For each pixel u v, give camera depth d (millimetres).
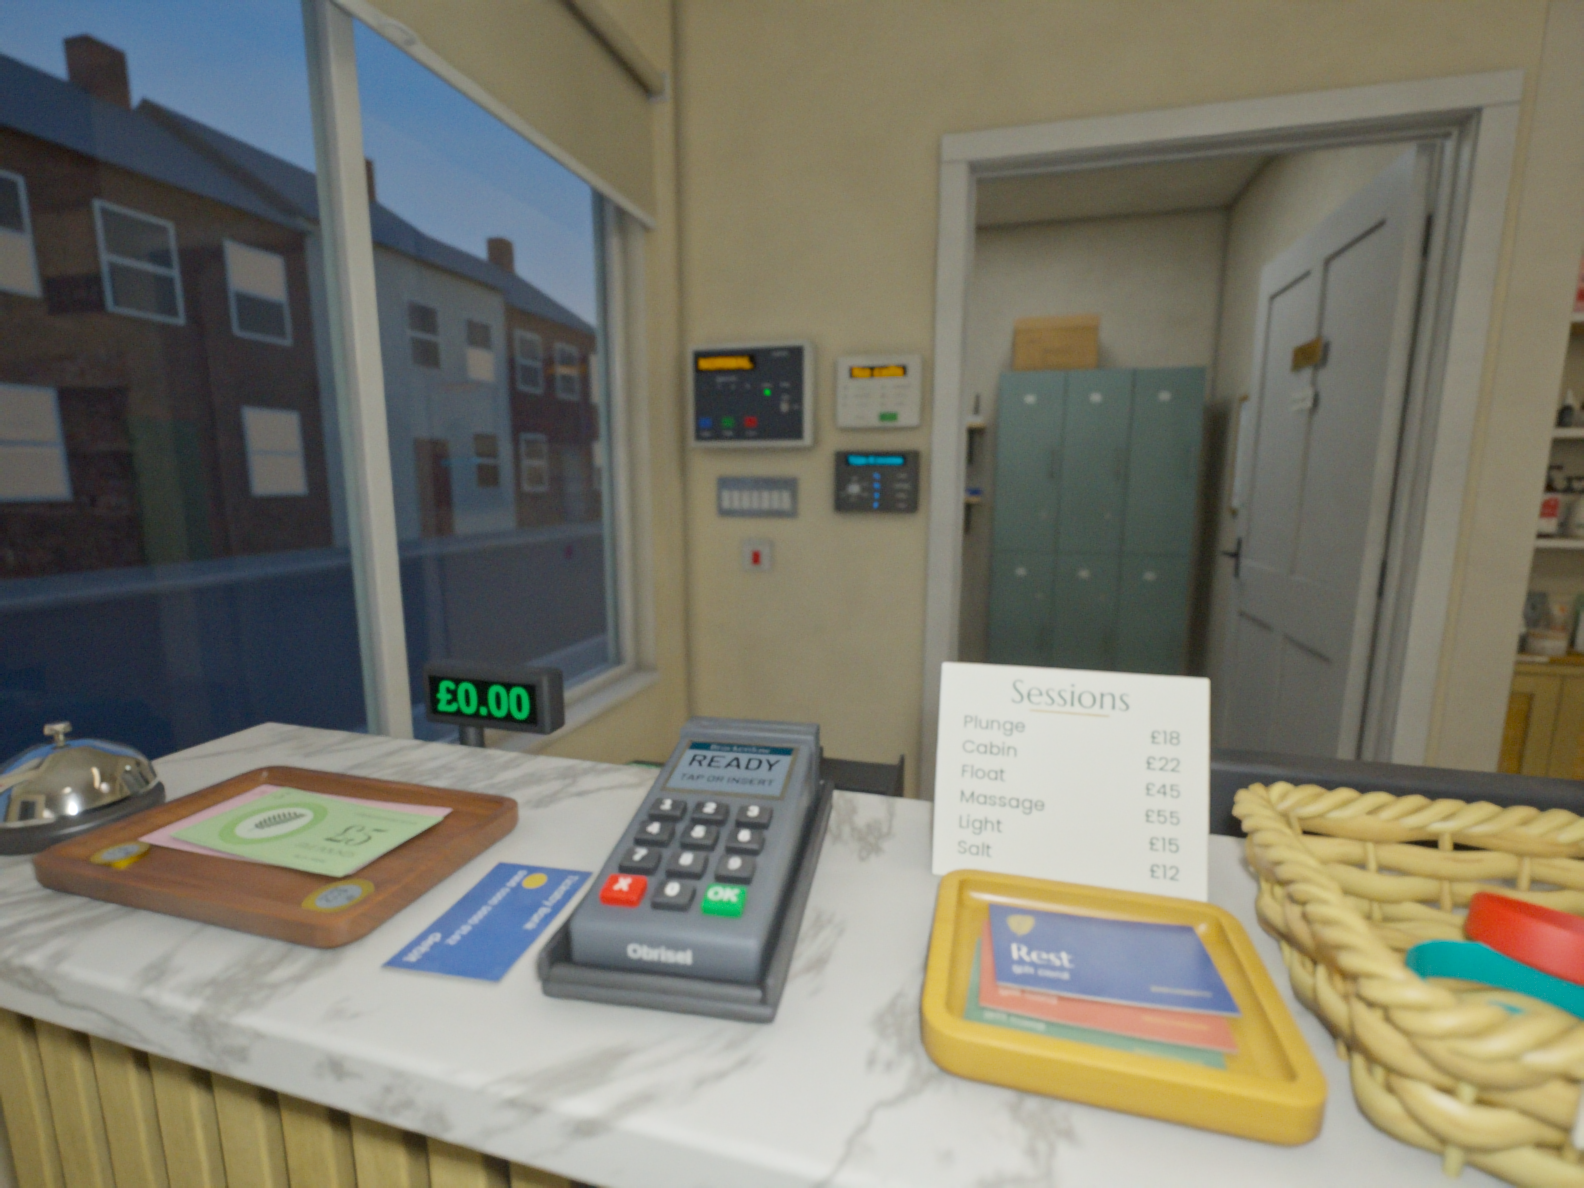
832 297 1885
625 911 285
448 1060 253
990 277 3811
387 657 1157
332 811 420
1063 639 3577
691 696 2175
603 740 1704
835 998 285
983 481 3980
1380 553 1752
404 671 1192
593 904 289
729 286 1953
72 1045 408
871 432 1912
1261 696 2427
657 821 339
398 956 306
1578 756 1938
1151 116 1623
